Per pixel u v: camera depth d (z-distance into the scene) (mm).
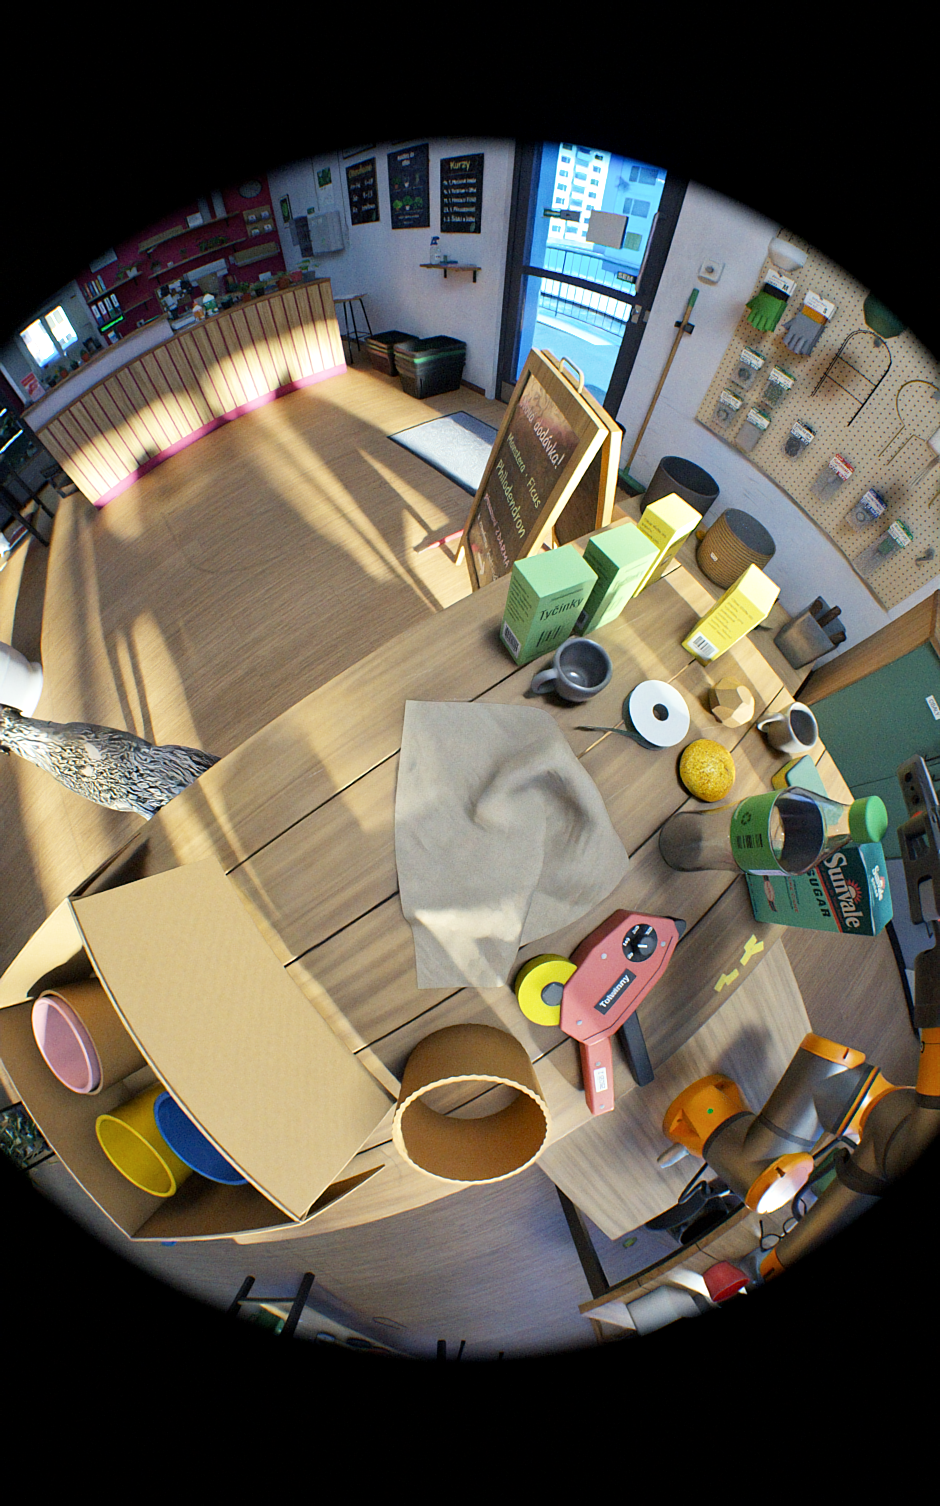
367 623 1459
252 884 357
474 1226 791
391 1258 697
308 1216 135
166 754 812
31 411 764
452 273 1221
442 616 442
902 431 412
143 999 189
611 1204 281
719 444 1127
